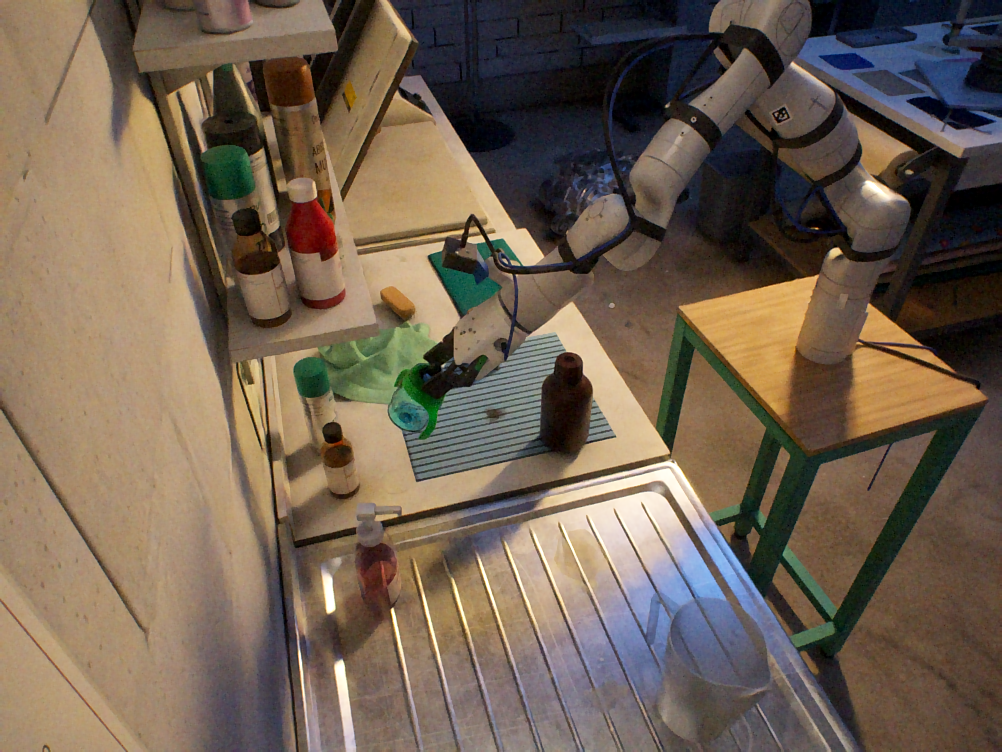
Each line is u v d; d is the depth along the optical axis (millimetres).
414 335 1397
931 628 1948
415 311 1482
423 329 1444
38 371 321
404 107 2189
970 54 2584
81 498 341
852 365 1366
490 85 4461
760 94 932
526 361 1388
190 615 489
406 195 1858
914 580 2056
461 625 993
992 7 4523
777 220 1139
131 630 373
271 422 1193
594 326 2937
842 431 1241
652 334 2893
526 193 3773
